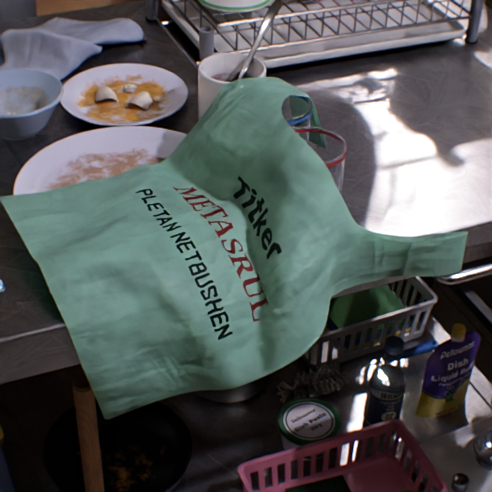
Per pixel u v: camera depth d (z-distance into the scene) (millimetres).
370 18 1335
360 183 1134
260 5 1388
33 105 1222
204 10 1280
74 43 1312
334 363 1743
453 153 1194
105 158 1135
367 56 1395
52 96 1200
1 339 908
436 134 1228
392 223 1073
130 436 1647
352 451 1583
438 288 2240
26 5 1509
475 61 1397
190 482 1578
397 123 1246
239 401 1725
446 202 1109
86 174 1107
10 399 1707
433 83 1337
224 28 1411
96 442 1184
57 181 1094
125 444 1632
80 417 1150
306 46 1372
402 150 1195
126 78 1303
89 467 1206
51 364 982
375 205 1099
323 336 1719
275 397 1735
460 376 1667
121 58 1366
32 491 1549
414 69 1369
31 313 937
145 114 1232
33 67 1320
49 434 1590
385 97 1300
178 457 1605
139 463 1601
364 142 1206
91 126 1216
